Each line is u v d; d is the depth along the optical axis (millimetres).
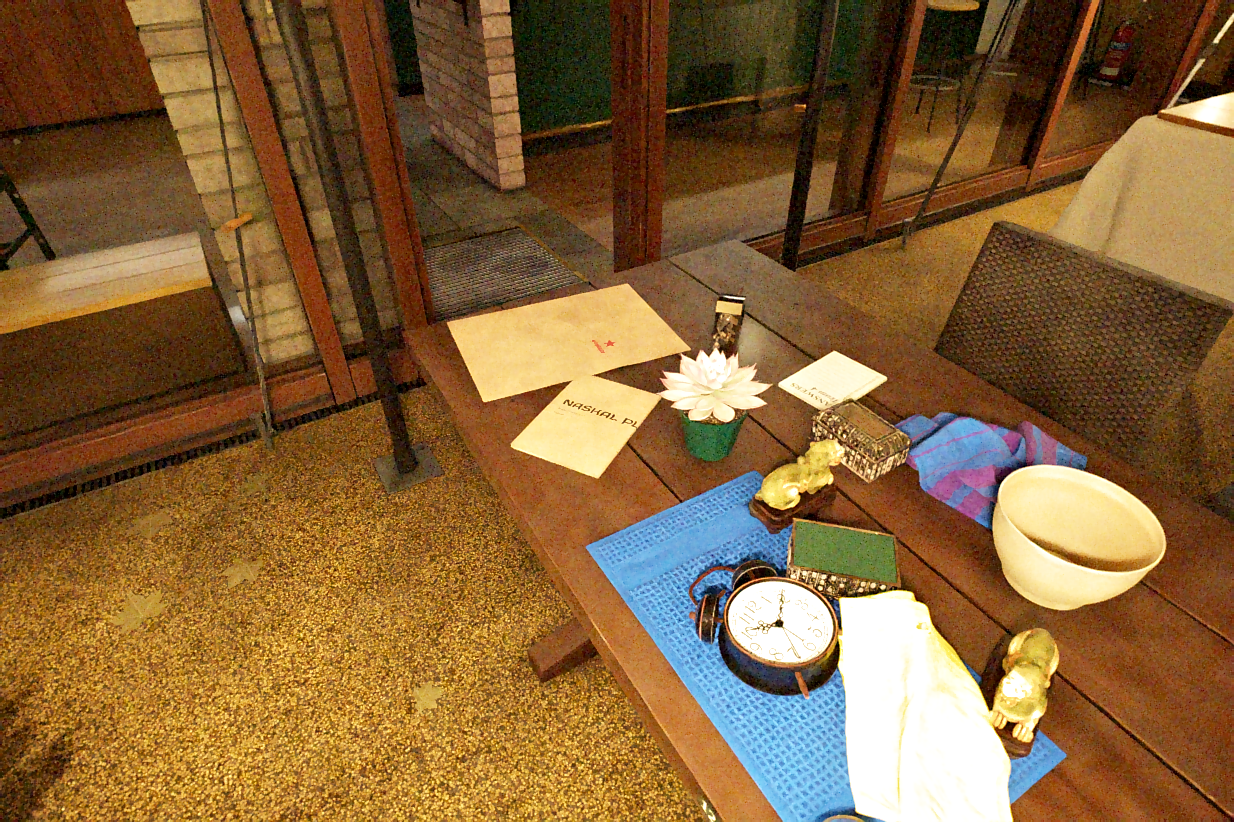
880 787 624
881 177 3156
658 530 880
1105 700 694
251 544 1870
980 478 897
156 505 1991
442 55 4026
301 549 1855
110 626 1668
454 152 4385
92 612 1700
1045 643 652
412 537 1884
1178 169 1897
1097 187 2064
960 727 633
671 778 1373
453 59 3873
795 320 1291
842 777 636
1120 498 782
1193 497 1963
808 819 608
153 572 1798
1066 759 649
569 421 1055
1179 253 1959
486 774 1383
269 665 1581
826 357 1181
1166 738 662
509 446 1017
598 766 1393
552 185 4000
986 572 824
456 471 2091
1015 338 1239
